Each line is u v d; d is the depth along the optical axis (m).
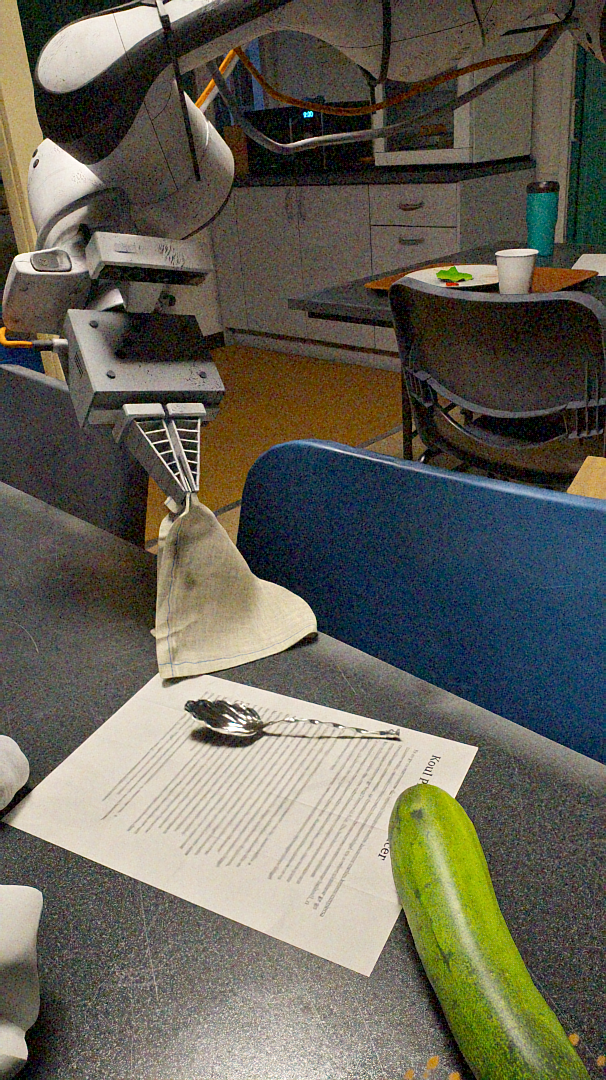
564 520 0.625
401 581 0.735
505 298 1.324
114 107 0.567
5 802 0.476
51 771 0.516
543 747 0.500
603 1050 0.337
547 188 2.029
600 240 3.551
